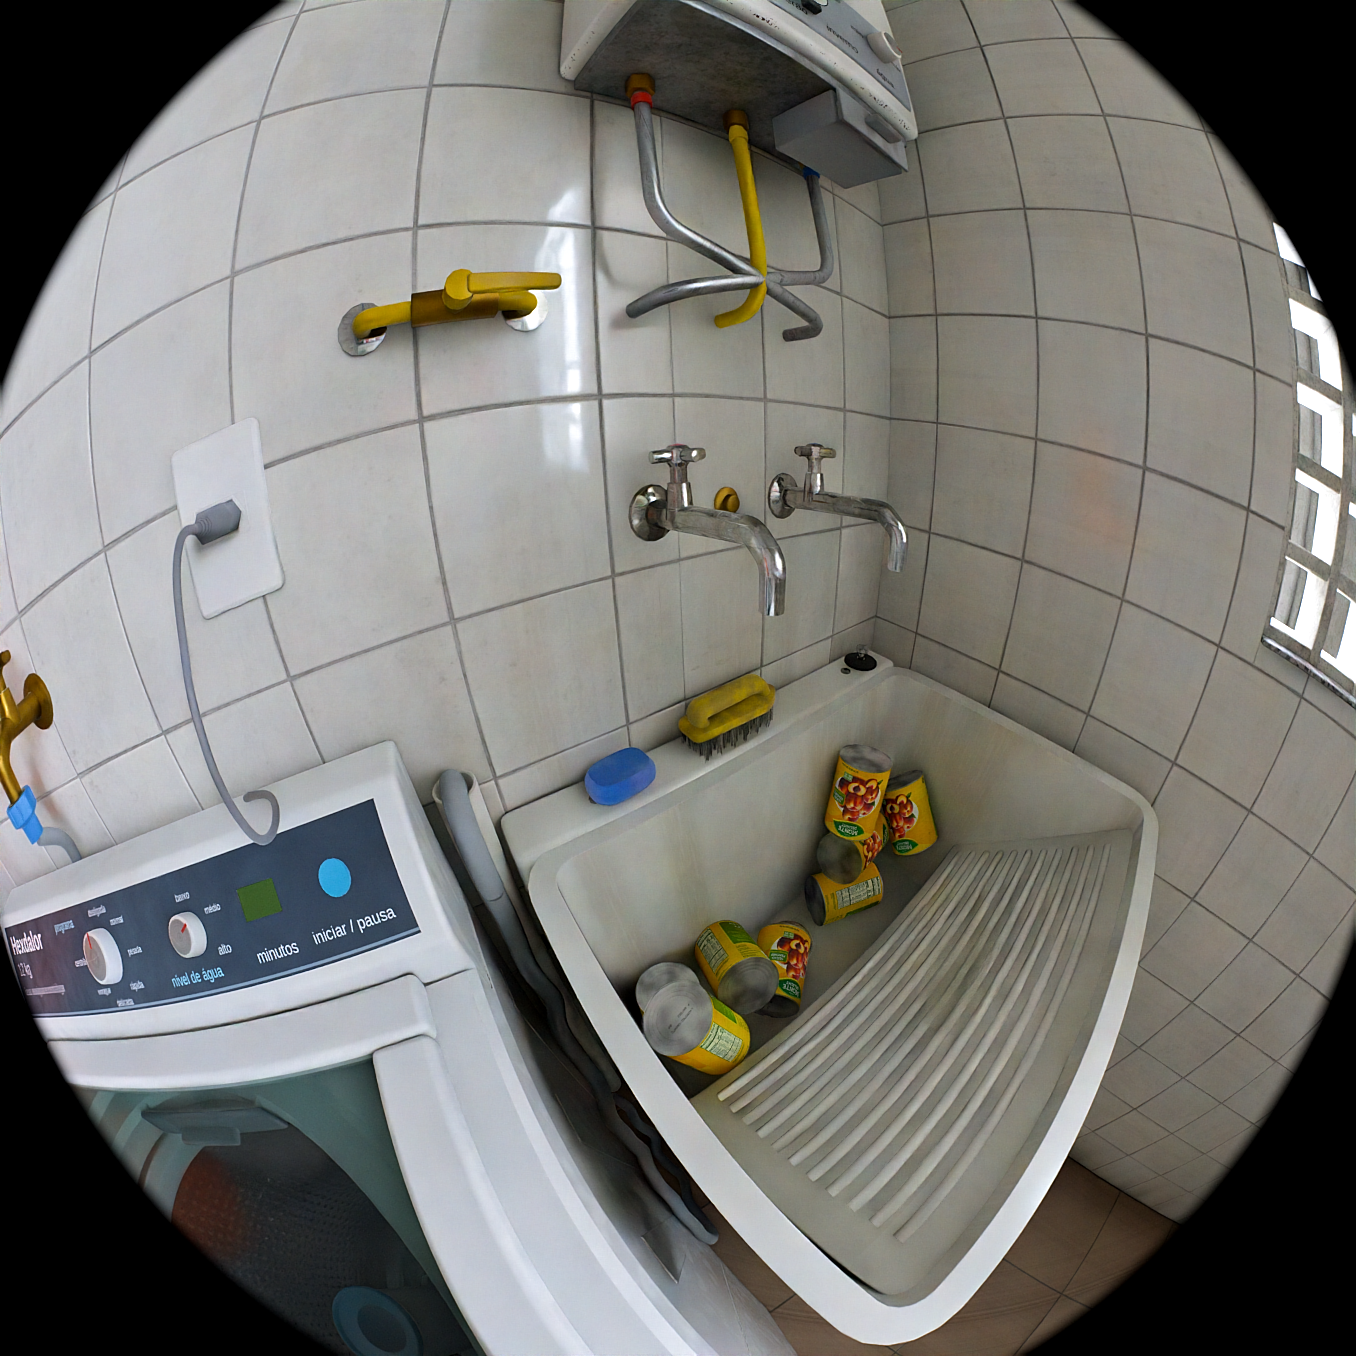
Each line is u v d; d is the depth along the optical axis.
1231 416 0.145
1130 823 0.317
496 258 0.241
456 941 0.238
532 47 0.140
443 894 0.260
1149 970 0.298
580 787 0.442
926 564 0.595
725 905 0.522
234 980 0.143
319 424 0.217
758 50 0.138
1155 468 0.261
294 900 0.189
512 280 0.210
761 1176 0.201
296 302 0.167
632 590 0.422
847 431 0.521
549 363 0.302
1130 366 0.242
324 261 0.165
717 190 0.303
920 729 0.599
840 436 0.517
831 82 0.164
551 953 0.530
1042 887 0.348
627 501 0.387
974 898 0.415
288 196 0.117
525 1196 0.118
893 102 0.183
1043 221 0.242
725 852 0.489
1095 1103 0.319
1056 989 0.220
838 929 0.575
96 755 0.129
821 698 0.564
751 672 0.564
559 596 0.381
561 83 0.177
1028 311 0.325
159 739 0.182
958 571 0.550
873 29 0.125
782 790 0.519
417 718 0.337
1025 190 0.234
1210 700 0.245
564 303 0.287
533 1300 0.057
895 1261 0.087
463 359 0.263
